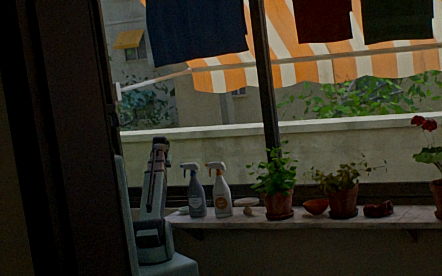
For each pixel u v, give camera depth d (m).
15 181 1.662
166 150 3.884
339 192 3.417
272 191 3.531
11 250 1.704
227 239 3.964
